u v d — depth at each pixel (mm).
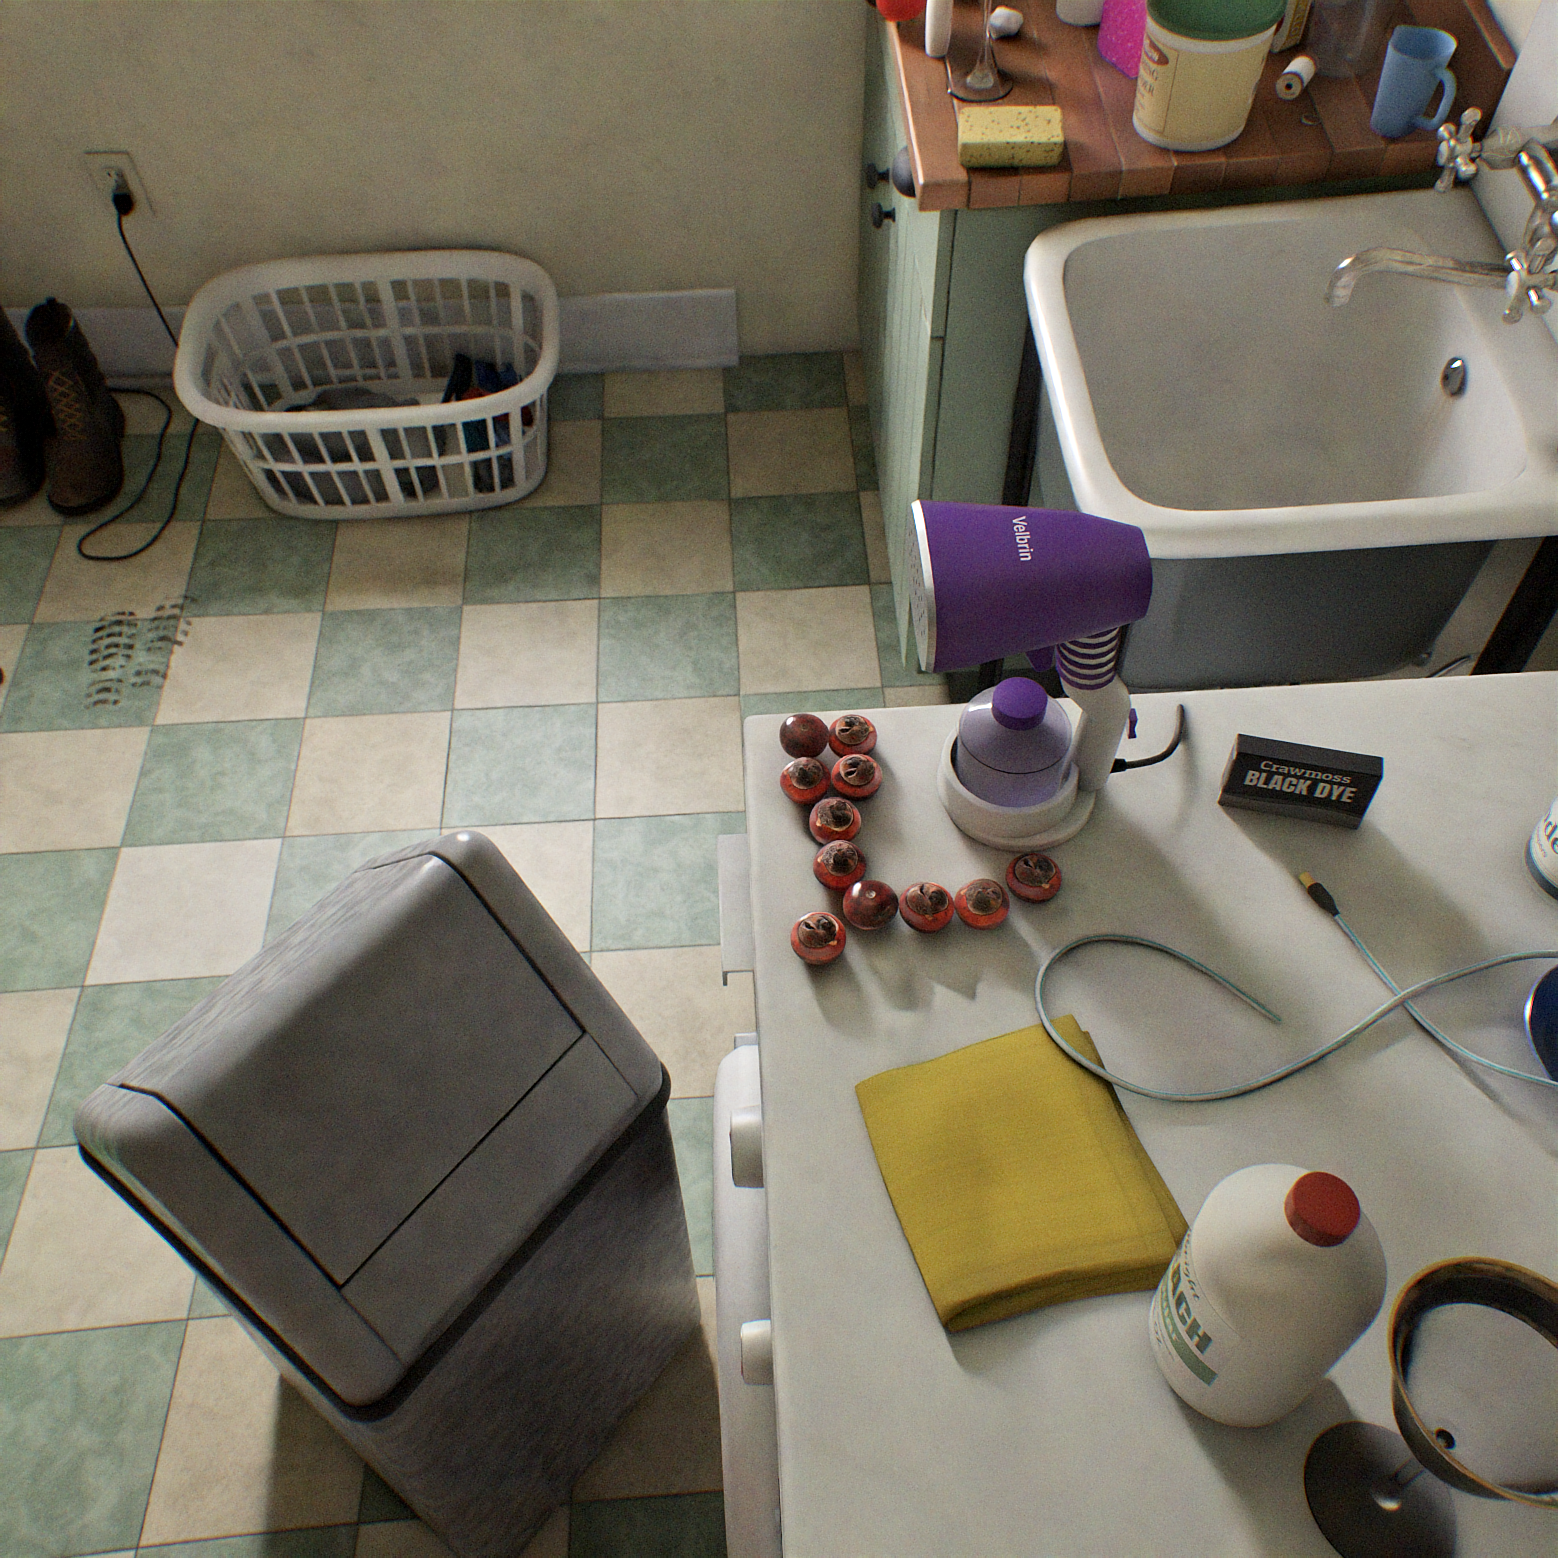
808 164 2664
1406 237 1670
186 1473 1775
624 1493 1743
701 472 2766
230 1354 1848
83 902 2235
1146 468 1855
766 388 2904
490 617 2559
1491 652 1586
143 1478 1774
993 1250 959
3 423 2742
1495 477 1515
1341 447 1834
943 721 1226
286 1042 1152
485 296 2837
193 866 2268
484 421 2637
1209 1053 1045
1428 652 1868
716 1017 2092
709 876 2232
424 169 2642
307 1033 1160
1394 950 1091
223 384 2933
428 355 2913
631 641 2519
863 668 2471
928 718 1228
